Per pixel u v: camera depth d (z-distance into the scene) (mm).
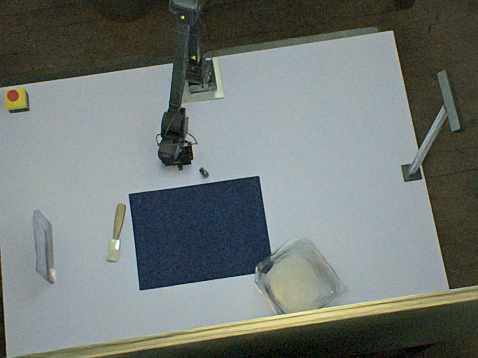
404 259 2732
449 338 2542
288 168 2831
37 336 2695
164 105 2909
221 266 2738
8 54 3768
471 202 3515
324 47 2954
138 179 2835
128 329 2693
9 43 3782
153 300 2717
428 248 2740
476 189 3530
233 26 3777
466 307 1717
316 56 2945
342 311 1602
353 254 2741
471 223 3489
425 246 2742
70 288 2736
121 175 2841
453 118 2168
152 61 2961
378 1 3791
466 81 3669
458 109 2179
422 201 2786
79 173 2847
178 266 2742
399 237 2753
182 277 2731
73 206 2815
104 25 3795
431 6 3777
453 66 3691
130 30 3785
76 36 3784
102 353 1588
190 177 2832
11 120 2909
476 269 3435
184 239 2767
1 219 2809
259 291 2716
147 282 2730
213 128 2880
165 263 2746
